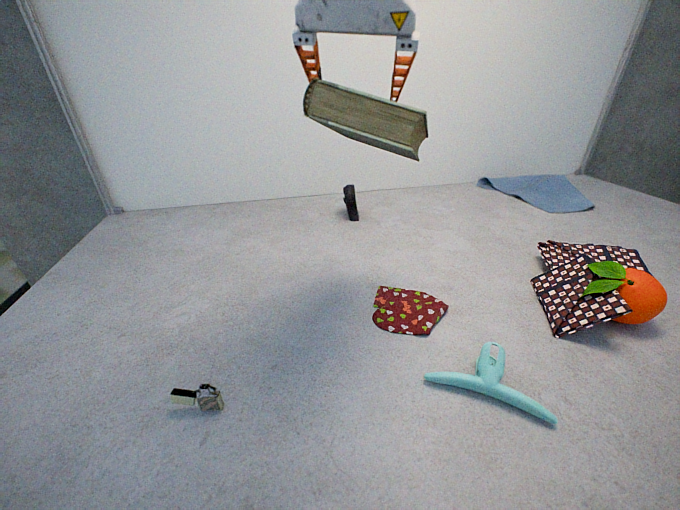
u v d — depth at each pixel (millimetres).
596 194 1152
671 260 747
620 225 918
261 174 1051
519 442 378
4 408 415
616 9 1073
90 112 856
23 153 994
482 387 421
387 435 385
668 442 378
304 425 396
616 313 483
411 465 356
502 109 1151
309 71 397
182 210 1011
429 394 434
